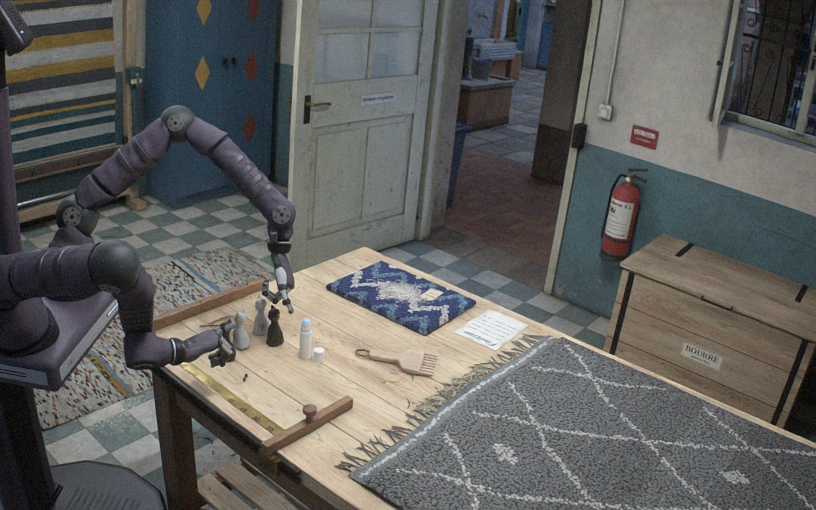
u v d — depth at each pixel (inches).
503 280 172.30
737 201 132.52
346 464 61.30
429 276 97.36
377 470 60.57
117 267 47.96
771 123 131.21
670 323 123.06
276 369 73.63
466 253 185.02
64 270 48.99
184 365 72.30
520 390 72.76
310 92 146.93
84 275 48.47
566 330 152.29
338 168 160.90
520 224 207.91
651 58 136.33
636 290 125.96
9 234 60.24
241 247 175.81
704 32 127.57
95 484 82.76
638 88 140.00
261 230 186.51
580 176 154.28
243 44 192.00
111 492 81.99
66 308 64.88
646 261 127.46
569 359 79.19
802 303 116.96
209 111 191.13
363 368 75.49
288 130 211.68
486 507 56.60
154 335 61.83
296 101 145.20
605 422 68.57
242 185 70.33
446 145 188.01
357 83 155.35
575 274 161.63
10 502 69.29
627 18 137.15
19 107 156.76
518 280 173.12
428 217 189.07
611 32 140.30
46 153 167.05
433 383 74.12
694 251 134.51
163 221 186.11
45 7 152.07
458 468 60.88
